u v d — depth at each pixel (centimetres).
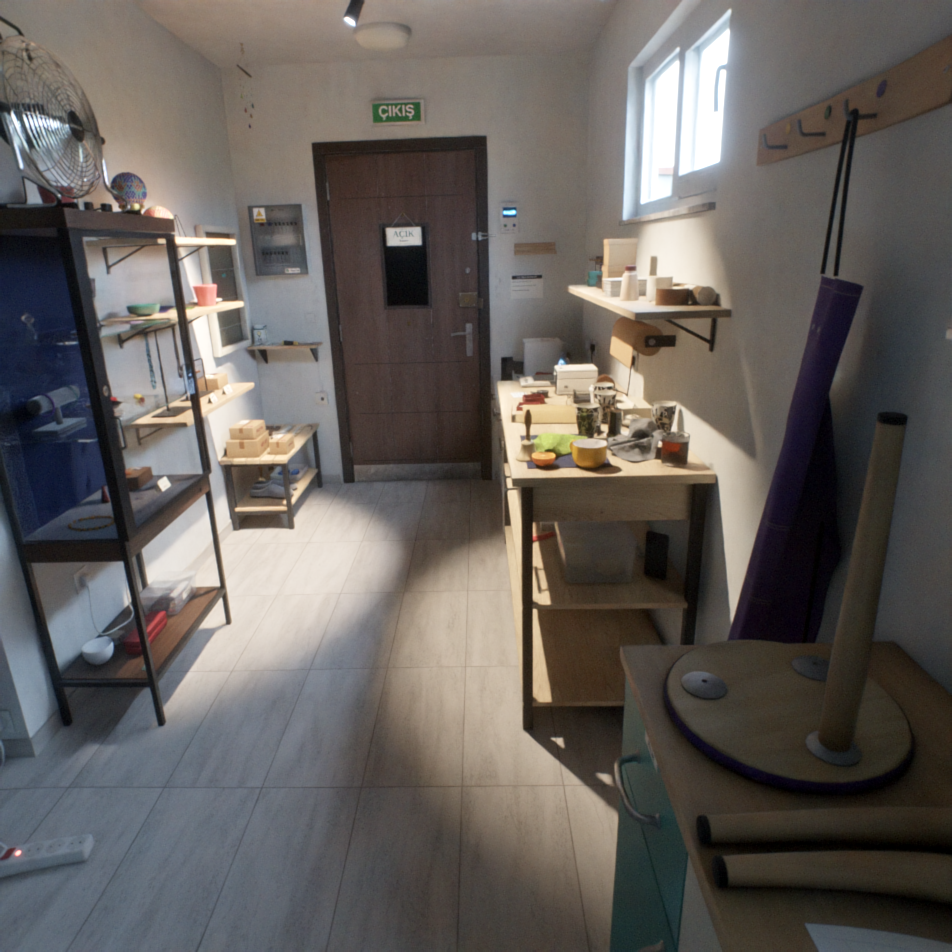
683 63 231.7
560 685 232.4
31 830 194.0
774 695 95.2
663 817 91.0
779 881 68.1
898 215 108.1
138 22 304.1
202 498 363.2
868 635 77.3
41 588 228.7
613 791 201.3
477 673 258.9
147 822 194.9
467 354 449.7
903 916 67.1
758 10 160.1
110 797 204.4
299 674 262.4
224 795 204.3
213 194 386.6
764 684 97.7
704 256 203.0
